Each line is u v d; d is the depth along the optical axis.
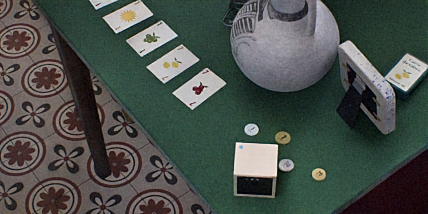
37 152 2.119
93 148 1.927
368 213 1.464
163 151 1.219
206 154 1.210
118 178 2.062
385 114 1.161
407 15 1.392
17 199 2.025
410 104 1.264
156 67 1.323
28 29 2.415
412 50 1.339
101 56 1.342
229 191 1.167
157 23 1.388
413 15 1.392
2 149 2.127
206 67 1.322
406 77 1.272
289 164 1.193
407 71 1.280
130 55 1.343
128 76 1.313
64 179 2.063
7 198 2.028
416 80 1.268
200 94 1.284
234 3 1.418
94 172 2.076
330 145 1.216
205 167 1.195
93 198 2.024
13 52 2.355
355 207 1.473
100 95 2.242
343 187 1.167
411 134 1.226
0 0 2.500
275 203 1.152
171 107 1.269
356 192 1.161
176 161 1.202
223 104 1.271
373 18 1.388
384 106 1.142
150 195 2.028
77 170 2.080
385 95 1.122
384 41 1.353
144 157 2.104
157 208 2.003
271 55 1.166
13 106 2.222
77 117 2.193
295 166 1.193
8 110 2.213
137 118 1.257
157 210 1.999
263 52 1.170
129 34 1.374
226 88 1.292
